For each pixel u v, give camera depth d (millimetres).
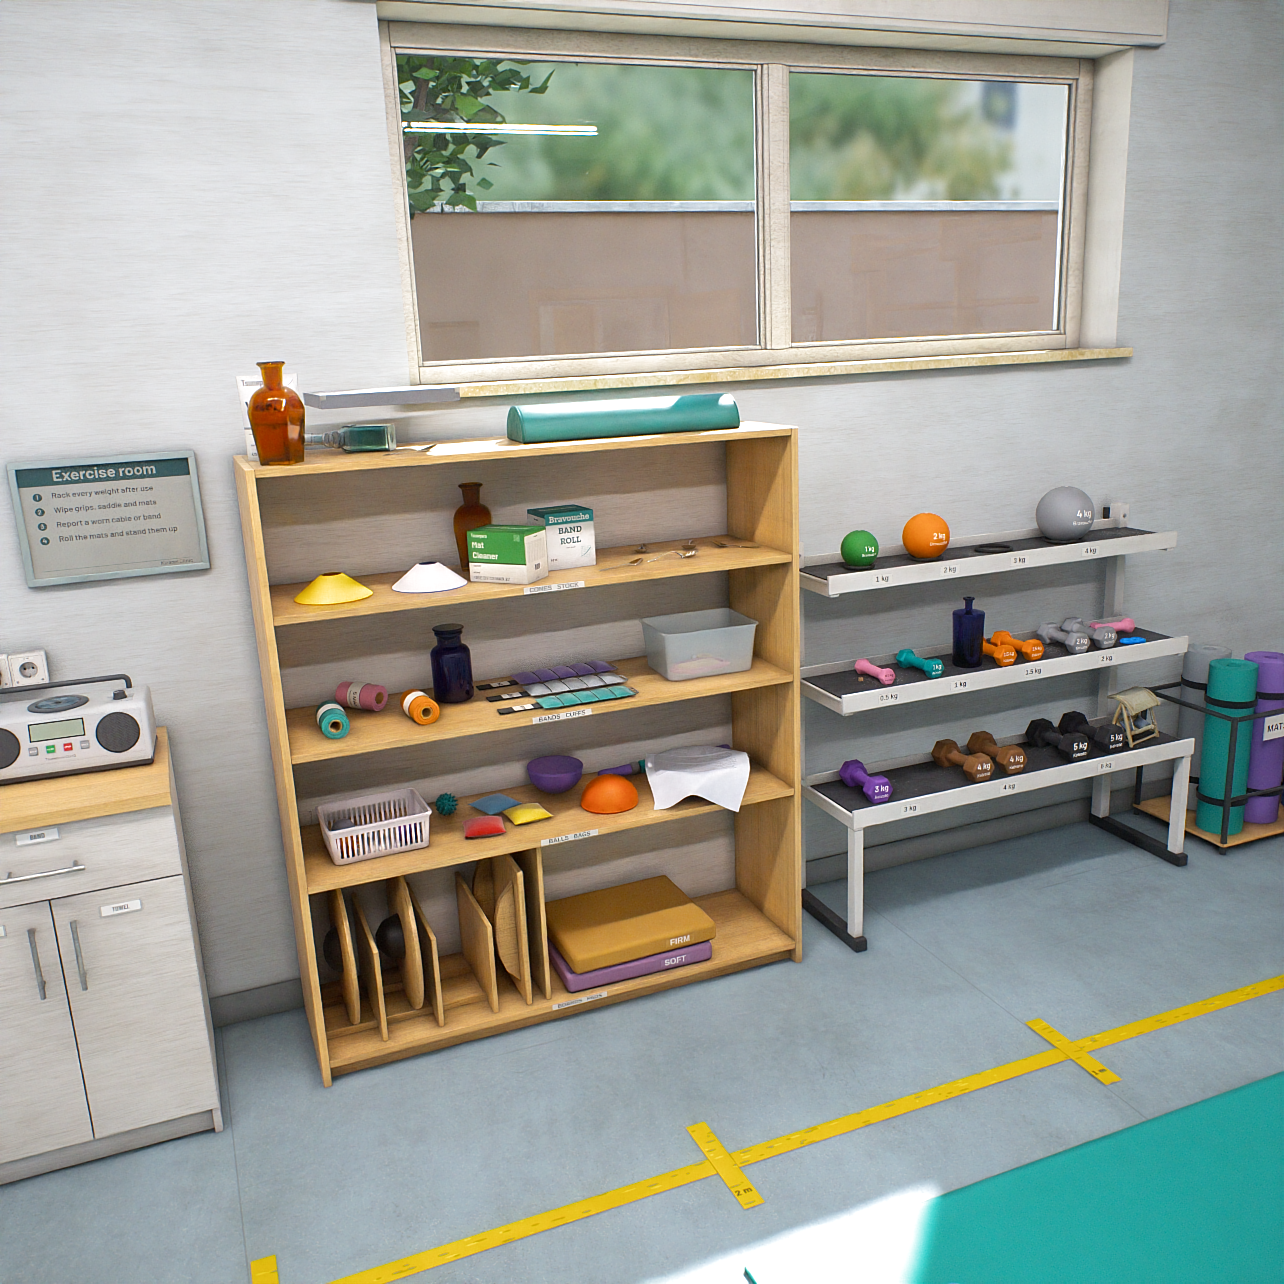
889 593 3851
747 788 3375
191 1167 2741
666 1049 3113
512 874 3163
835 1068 3004
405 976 3230
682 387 3412
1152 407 4095
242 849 3226
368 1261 2438
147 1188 2678
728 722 3693
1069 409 3961
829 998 3316
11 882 2489
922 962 3481
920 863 4115
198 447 2953
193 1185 2682
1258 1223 2424
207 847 3189
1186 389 4135
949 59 3686
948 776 3718
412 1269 2410
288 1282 2392
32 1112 2658
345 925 2984
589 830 3140
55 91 2670
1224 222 4032
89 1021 2661
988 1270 2334
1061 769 3716
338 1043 3081
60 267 2751
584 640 3442
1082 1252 2369
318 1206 2600
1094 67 3894
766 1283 2326
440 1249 2460
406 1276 2395
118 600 2963
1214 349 4143
